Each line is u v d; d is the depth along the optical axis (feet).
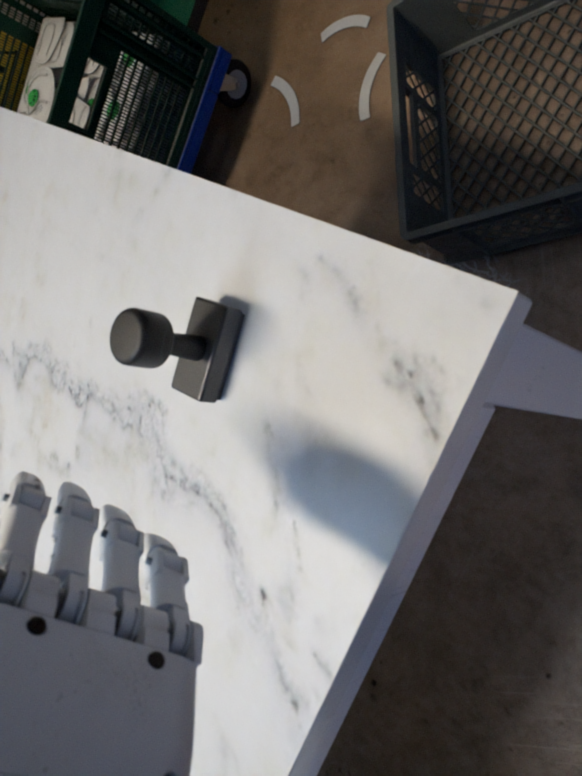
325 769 3.876
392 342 0.977
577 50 3.234
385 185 3.927
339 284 1.049
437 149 3.611
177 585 0.797
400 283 0.976
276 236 1.144
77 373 1.510
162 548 0.867
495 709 3.263
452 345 0.914
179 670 0.674
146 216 1.389
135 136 4.194
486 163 3.522
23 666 0.575
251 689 1.100
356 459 1.002
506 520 3.302
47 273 1.631
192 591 1.210
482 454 3.409
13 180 1.784
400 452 0.954
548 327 3.243
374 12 4.080
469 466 3.450
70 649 0.616
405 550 0.978
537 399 1.224
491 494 3.362
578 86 3.241
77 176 1.576
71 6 4.573
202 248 1.266
